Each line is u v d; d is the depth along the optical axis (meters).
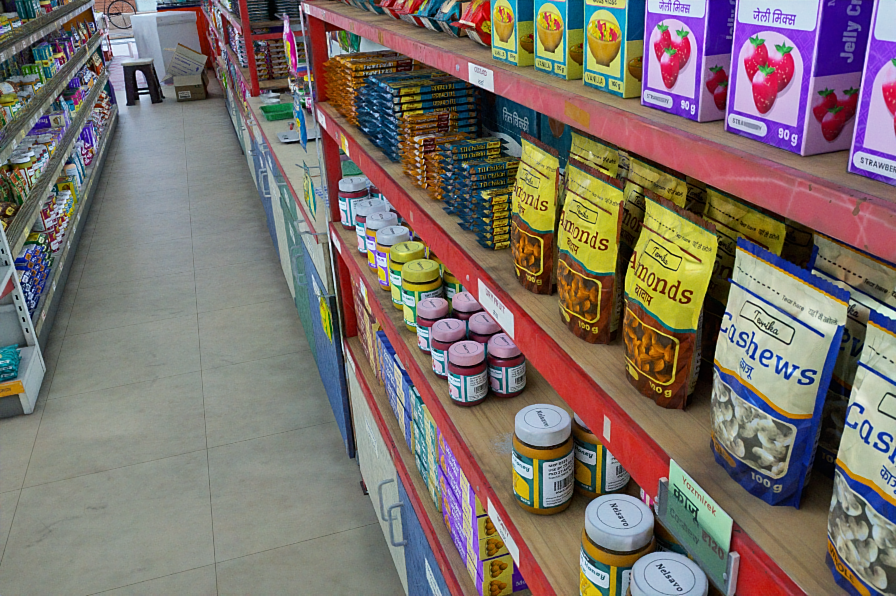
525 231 0.847
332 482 2.566
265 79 4.528
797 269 0.494
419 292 1.461
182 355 3.441
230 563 2.254
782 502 0.529
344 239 2.008
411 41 1.036
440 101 1.382
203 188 5.868
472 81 0.833
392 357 1.783
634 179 0.775
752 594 0.500
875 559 0.426
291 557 2.261
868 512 0.428
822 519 0.516
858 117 0.383
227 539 2.346
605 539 0.800
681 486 0.556
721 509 0.513
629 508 0.829
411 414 1.701
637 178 0.769
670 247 0.620
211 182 6.008
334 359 2.433
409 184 1.281
